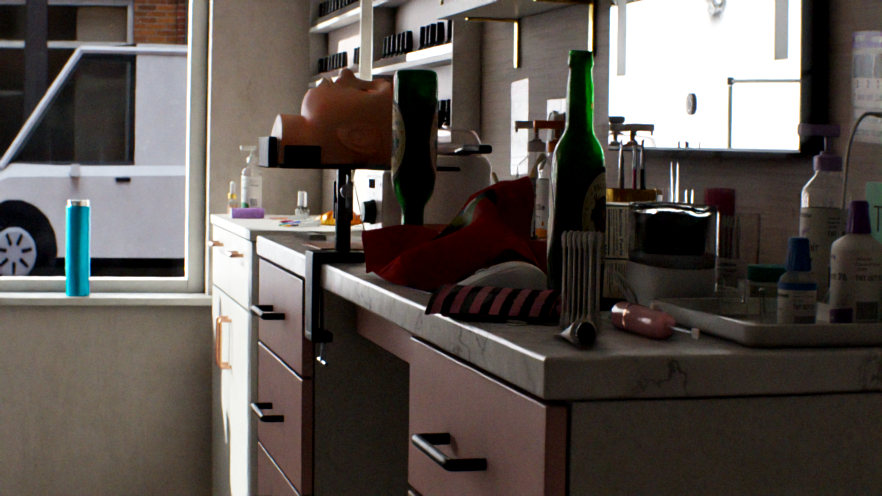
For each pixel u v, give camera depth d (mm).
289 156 2135
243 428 4083
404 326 1705
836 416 1308
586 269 1418
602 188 1611
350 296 1996
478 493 1435
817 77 1790
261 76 4924
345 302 2395
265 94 4930
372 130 2159
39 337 4798
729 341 1363
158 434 4902
